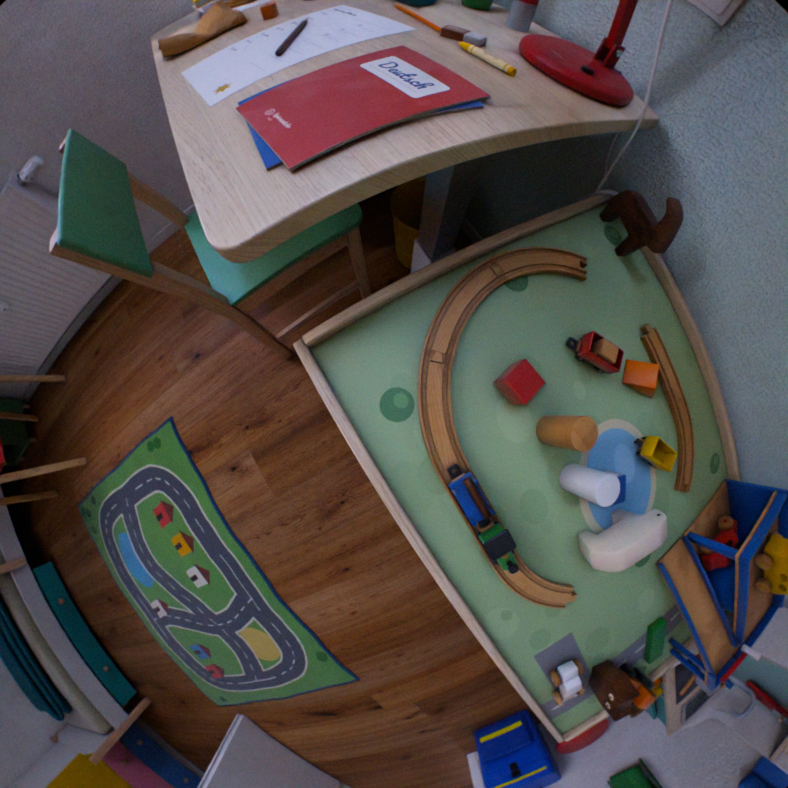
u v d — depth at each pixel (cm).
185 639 81.4
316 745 77.9
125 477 85.2
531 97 16.9
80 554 84.1
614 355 29.0
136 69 27.3
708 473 32.2
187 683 80.3
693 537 29.4
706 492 32.0
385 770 76.2
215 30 18.6
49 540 84.5
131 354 88.1
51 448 87.0
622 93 15.2
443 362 32.6
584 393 33.3
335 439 85.4
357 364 33.9
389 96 16.2
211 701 79.7
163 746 71.8
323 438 85.5
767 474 24.1
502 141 17.5
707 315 29.4
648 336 32.5
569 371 33.5
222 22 17.0
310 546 83.8
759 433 25.1
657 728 39.9
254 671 80.6
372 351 33.9
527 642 31.6
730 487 30.4
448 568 32.5
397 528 83.8
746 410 27.1
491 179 60.4
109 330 88.9
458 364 33.7
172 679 80.3
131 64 25.1
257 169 16.7
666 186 24.4
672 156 20.3
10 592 47.8
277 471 85.2
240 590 82.7
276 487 84.9
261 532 84.2
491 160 55.3
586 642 31.2
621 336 33.6
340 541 83.8
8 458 76.0
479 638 30.5
